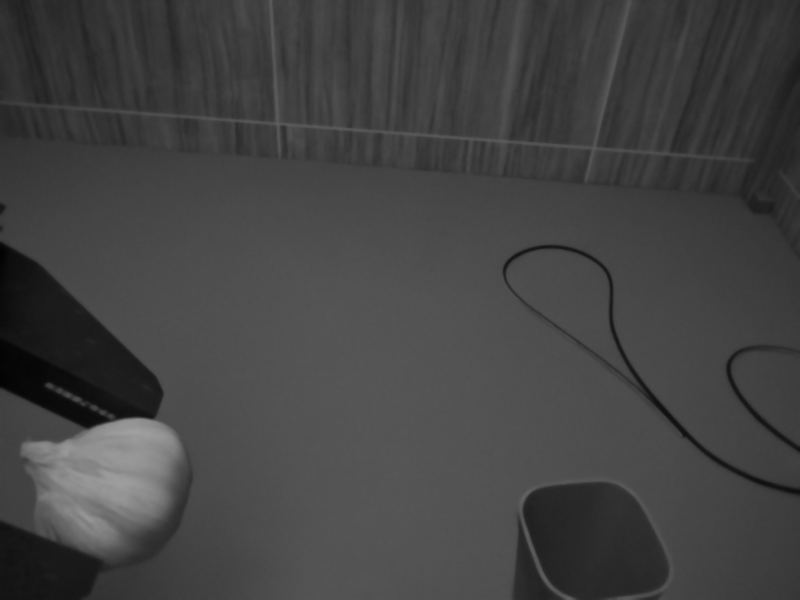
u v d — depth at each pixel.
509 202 0.768
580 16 0.700
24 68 0.785
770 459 0.497
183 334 0.574
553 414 0.522
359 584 0.409
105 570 0.209
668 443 0.504
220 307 0.604
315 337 0.578
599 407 0.529
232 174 0.791
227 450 0.482
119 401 0.233
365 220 0.726
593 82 0.740
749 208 0.781
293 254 0.671
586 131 0.774
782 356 0.585
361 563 0.419
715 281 0.667
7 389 0.232
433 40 0.727
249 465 0.473
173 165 0.802
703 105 0.745
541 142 0.786
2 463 0.465
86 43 0.761
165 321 0.586
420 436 0.499
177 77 0.776
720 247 0.715
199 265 0.651
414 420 0.511
